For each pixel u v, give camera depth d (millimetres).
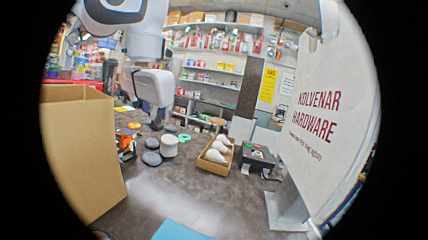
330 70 126
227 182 321
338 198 62
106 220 102
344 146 79
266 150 481
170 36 2445
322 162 110
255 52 1910
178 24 2161
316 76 171
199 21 2016
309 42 200
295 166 178
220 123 1754
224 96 2344
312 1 948
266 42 1930
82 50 2607
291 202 162
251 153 435
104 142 132
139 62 2880
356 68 70
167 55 247
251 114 1572
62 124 67
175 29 2413
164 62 2504
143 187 225
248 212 210
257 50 1844
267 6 1561
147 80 206
